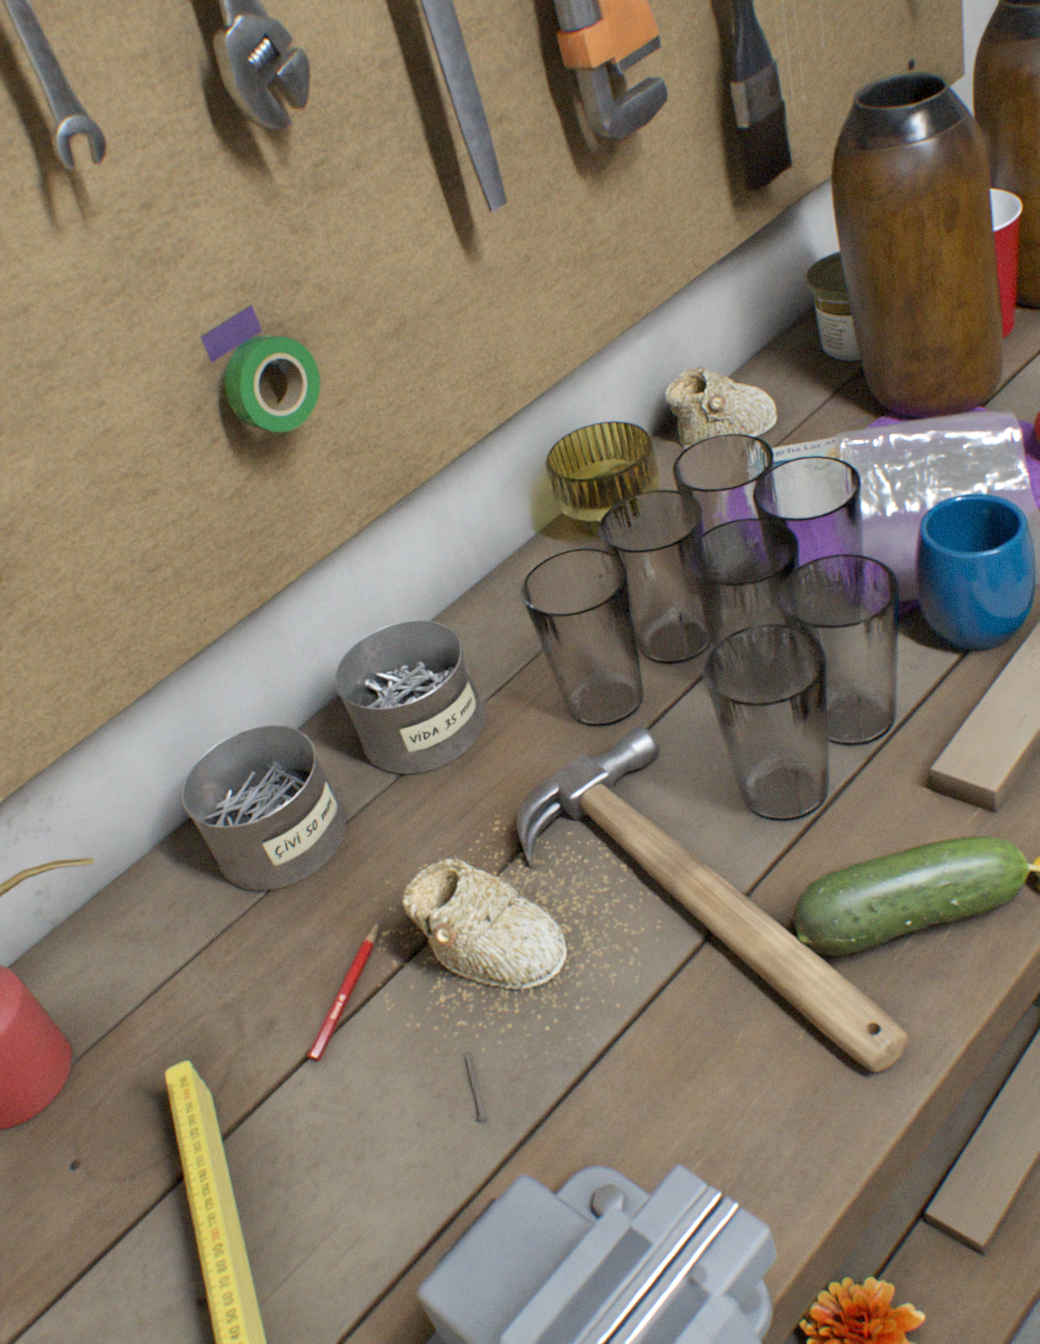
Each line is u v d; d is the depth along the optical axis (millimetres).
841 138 1113
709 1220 601
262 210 907
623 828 925
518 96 1028
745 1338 576
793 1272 701
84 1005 951
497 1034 853
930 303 1140
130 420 888
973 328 1162
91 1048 926
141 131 831
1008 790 893
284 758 1038
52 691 912
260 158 893
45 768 929
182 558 951
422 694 1070
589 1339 575
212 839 969
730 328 1362
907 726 964
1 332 810
